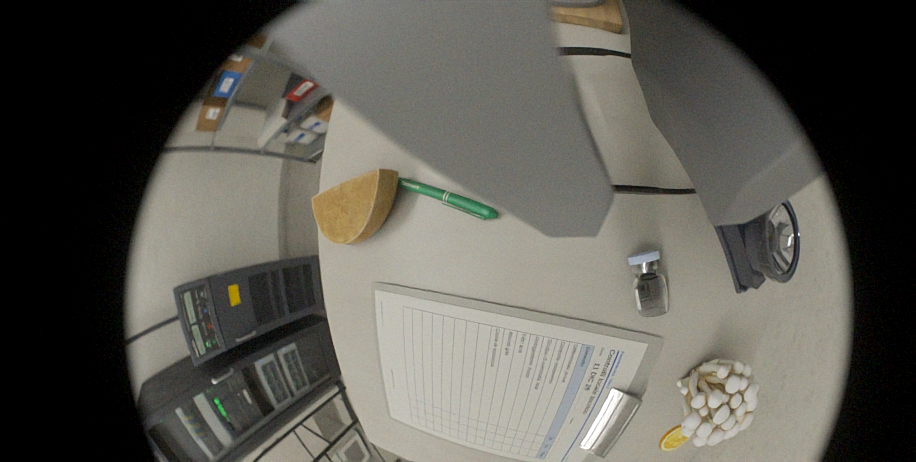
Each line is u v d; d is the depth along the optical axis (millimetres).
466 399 235
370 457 2222
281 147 1021
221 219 706
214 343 523
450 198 165
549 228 51
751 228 74
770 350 101
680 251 136
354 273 228
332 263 235
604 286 166
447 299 203
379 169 142
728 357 141
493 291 192
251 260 1122
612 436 188
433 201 180
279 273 987
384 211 174
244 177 786
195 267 549
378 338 243
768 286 101
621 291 163
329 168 194
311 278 1287
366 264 220
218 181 541
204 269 644
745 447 97
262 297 931
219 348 558
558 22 74
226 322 615
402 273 211
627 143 120
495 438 246
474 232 180
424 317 215
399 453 337
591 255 161
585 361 186
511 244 176
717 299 133
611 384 186
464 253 188
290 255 1504
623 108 108
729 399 101
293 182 1253
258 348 893
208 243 637
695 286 139
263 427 807
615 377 183
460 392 234
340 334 270
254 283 890
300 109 467
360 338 258
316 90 420
